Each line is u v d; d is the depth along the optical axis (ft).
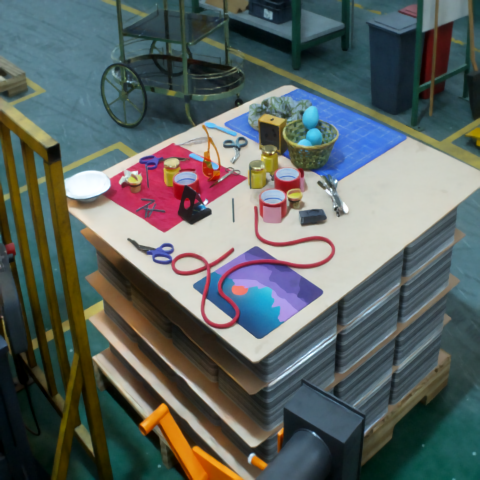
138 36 14.565
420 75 16.075
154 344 7.670
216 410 6.900
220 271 6.744
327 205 7.604
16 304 6.584
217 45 19.346
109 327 8.766
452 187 7.829
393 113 15.584
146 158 8.530
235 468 7.023
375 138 8.764
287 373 6.533
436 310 8.269
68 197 7.679
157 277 6.721
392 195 7.726
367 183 7.939
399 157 8.394
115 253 8.036
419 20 14.011
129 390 8.690
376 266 6.736
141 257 6.980
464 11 15.100
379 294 7.216
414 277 7.610
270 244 7.046
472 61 15.258
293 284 6.553
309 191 7.839
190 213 7.359
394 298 7.450
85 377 6.991
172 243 7.149
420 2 13.832
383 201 7.635
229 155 8.545
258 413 6.654
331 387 7.085
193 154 8.528
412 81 15.561
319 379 6.953
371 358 7.540
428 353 8.513
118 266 7.841
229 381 6.911
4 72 18.532
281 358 6.393
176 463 8.363
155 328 7.875
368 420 7.999
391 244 7.008
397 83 15.199
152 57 16.451
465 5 15.054
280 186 7.728
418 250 7.483
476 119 15.404
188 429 8.052
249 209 7.592
